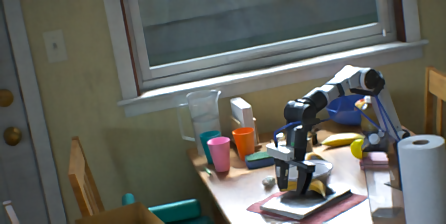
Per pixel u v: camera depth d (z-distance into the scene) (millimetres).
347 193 3051
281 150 2727
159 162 3780
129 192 3786
